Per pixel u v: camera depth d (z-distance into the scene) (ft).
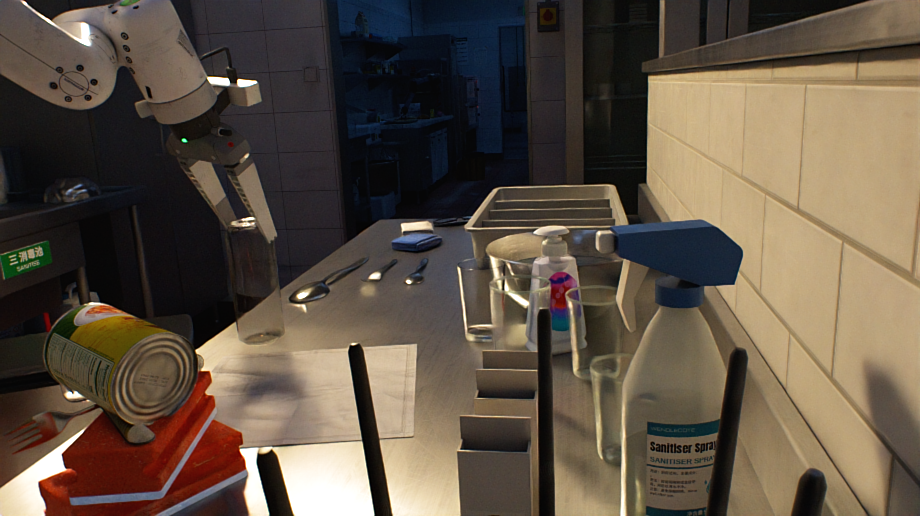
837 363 1.563
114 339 1.800
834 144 1.570
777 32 1.833
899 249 1.257
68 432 5.198
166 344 1.844
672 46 5.225
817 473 0.374
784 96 1.946
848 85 1.487
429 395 2.631
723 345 2.438
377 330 3.371
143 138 10.260
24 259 7.105
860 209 1.429
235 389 2.764
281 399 2.653
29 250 7.170
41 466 2.253
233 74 2.881
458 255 4.782
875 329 1.361
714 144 2.945
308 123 11.812
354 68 25.515
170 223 10.922
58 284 7.979
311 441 2.322
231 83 2.899
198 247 11.722
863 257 1.416
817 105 1.679
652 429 1.638
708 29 8.612
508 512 1.095
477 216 4.643
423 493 1.997
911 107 1.207
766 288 2.148
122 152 9.784
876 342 1.357
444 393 2.642
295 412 2.529
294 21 11.437
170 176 10.933
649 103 5.576
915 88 1.192
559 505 1.909
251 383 2.815
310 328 3.447
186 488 1.984
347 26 24.771
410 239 4.996
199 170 3.039
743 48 2.208
